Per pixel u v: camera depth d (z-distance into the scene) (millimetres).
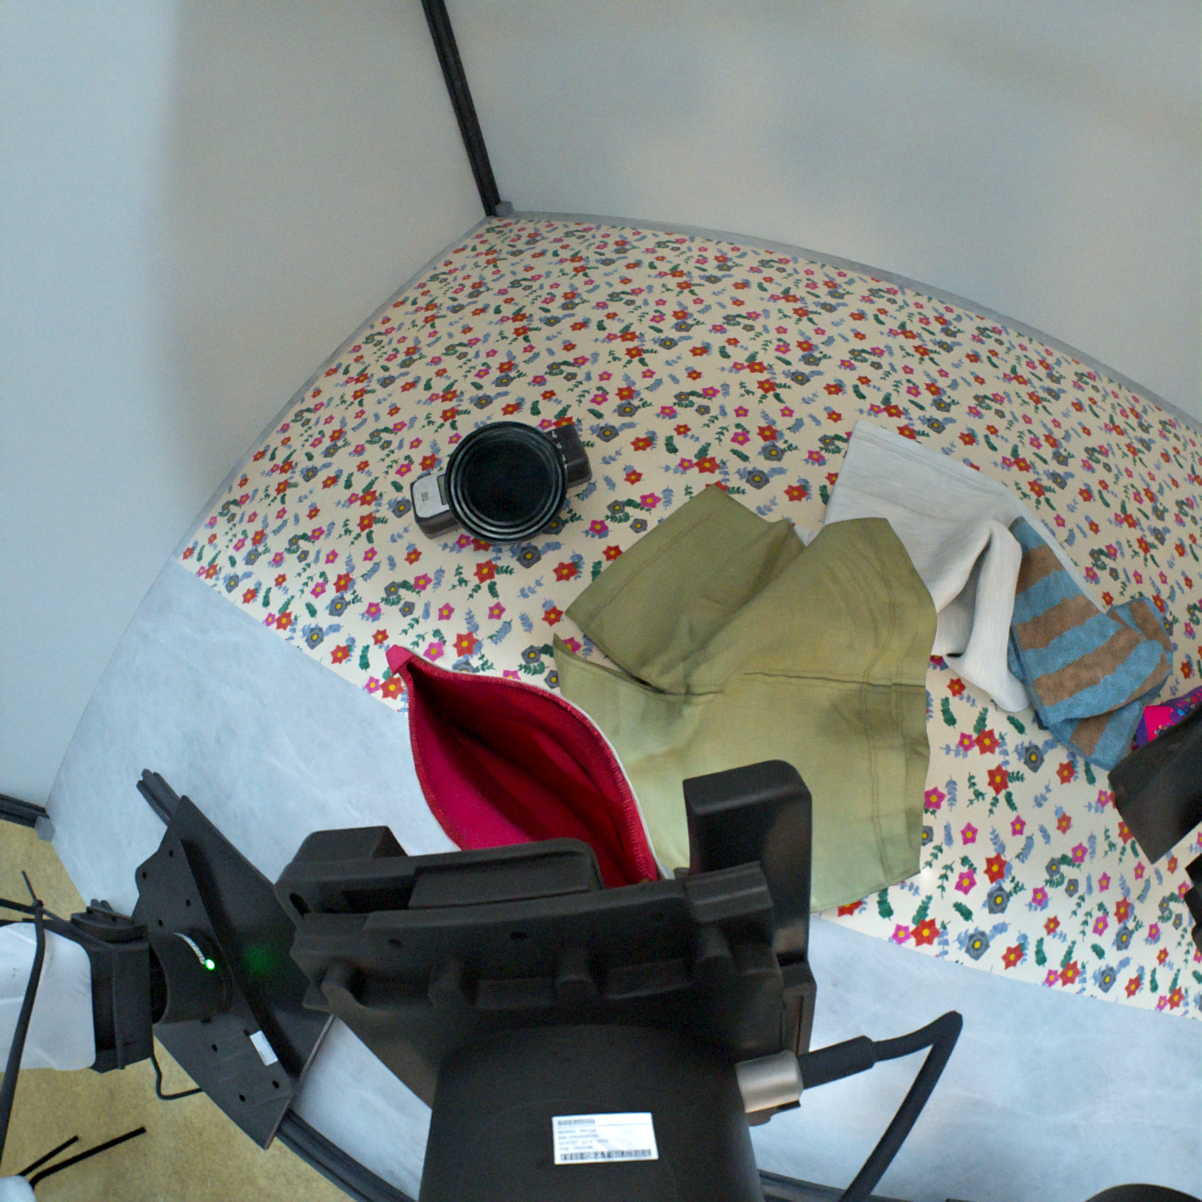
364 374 544
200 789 363
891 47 287
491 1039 73
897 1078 224
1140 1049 178
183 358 407
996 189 360
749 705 322
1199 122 165
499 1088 63
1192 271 271
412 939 73
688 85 422
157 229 312
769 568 361
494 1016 72
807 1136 216
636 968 75
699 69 399
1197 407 375
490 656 380
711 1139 56
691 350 487
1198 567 319
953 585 310
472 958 75
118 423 370
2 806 306
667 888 72
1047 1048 204
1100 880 246
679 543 395
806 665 321
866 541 345
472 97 515
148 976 190
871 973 259
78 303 279
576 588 393
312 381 560
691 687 312
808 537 380
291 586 432
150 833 350
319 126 392
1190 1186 110
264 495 488
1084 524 358
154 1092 870
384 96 431
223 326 432
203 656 417
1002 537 292
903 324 479
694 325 504
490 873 83
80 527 367
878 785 297
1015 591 332
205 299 398
